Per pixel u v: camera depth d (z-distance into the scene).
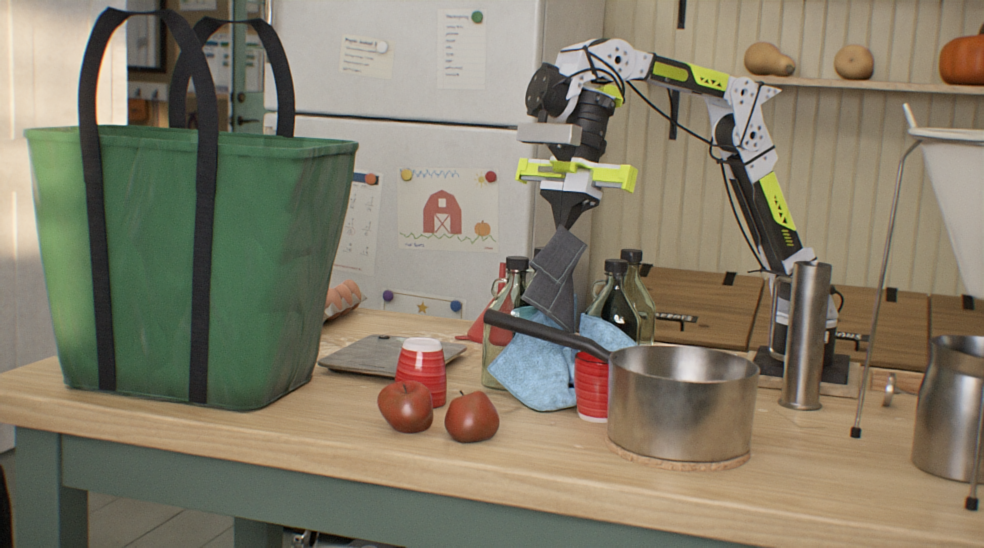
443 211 3.138
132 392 1.601
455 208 3.126
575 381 1.599
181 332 1.565
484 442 1.492
